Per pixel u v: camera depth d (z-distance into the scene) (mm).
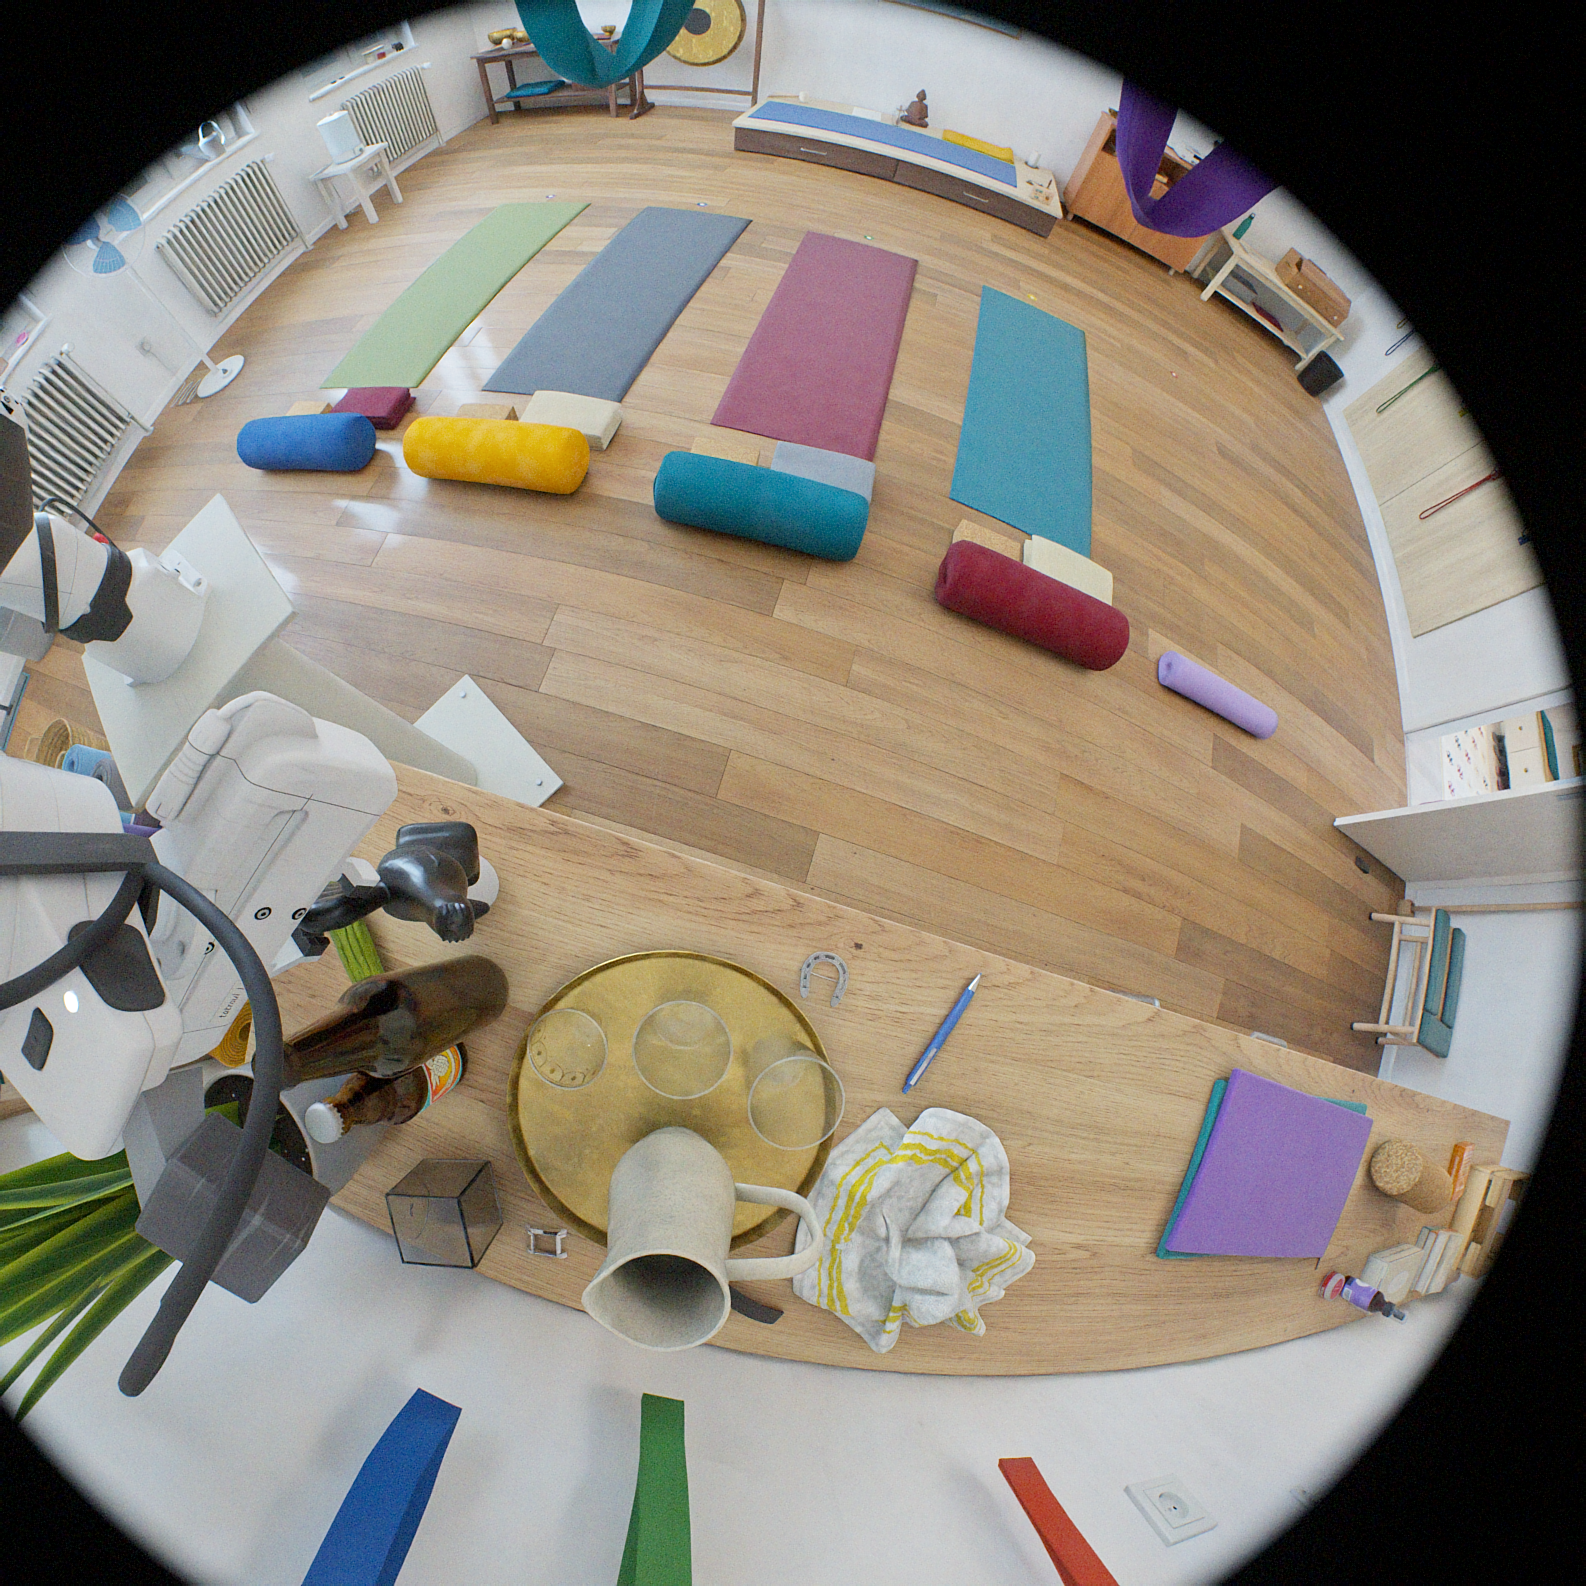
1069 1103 462
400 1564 136
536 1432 291
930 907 1381
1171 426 1597
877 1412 384
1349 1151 426
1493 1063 786
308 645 1429
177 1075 105
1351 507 1634
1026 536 1498
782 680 1430
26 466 68
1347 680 1502
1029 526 1497
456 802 481
